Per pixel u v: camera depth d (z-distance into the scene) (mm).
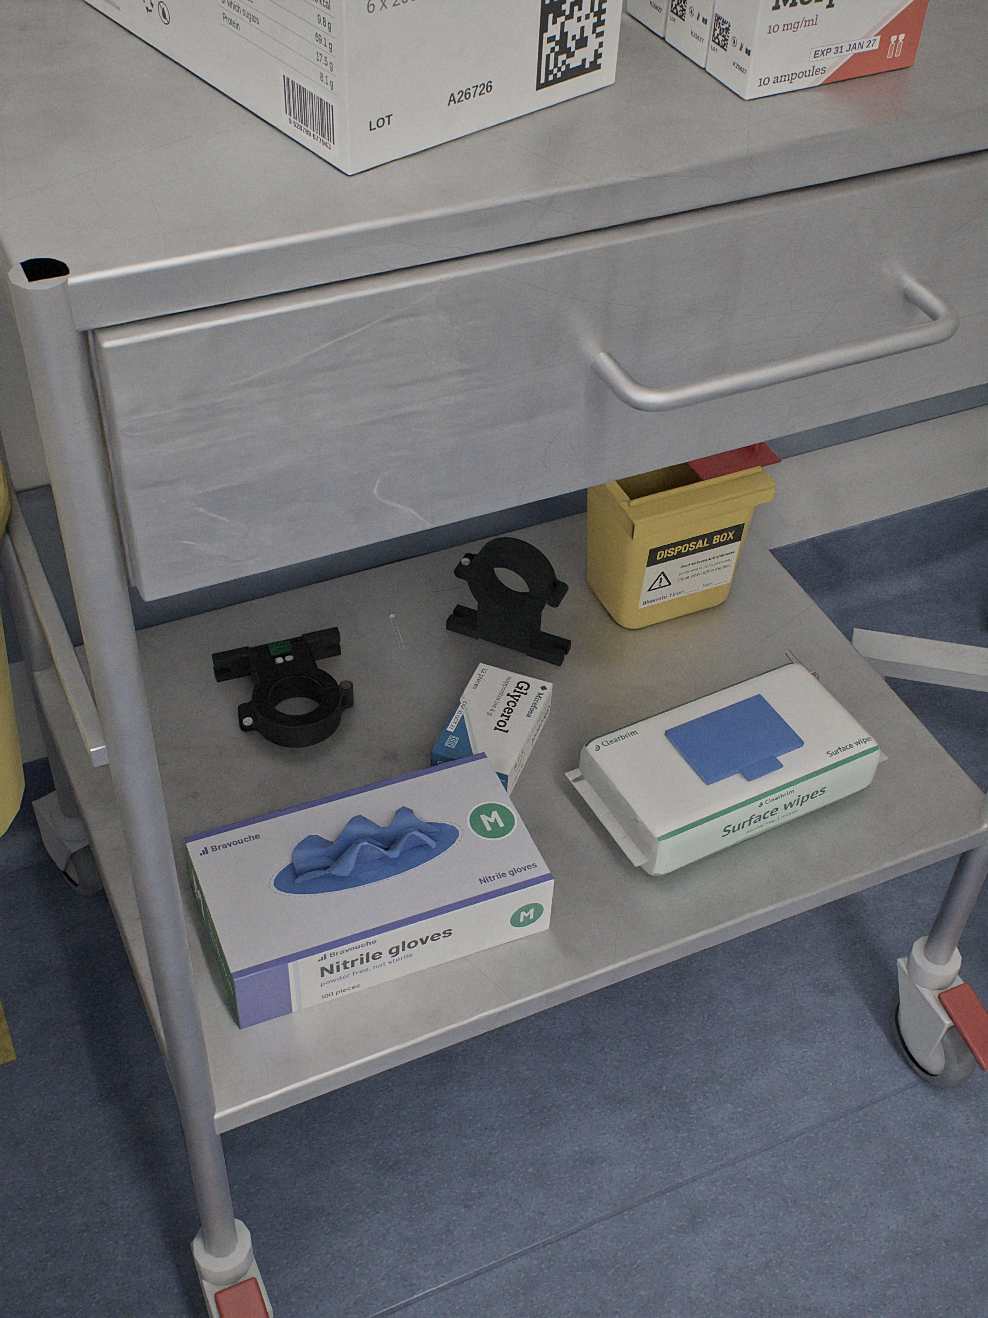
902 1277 1186
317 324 578
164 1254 1176
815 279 672
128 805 716
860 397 736
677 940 1035
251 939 957
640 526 1150
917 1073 1312
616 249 614
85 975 1350
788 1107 1284
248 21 597
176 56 652
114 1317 1142
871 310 699
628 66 671
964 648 1498
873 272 684
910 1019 1277
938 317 682
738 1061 1313
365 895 984
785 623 1264
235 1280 1058
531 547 1175
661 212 619
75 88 634
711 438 710
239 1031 973
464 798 1045
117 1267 1168
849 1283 1180
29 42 663
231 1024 976
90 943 1373
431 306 594
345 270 574
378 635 1236
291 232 559
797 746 1092
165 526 610
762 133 629
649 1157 1247
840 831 1108
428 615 1255
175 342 557
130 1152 1234
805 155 631
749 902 1060
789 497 1599
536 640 1225
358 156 587
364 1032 976
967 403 1582
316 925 966
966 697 1637
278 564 649
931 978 1240
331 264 570
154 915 776
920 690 1642
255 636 1230
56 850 1361
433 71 587
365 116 578
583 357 644
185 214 565
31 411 1155
